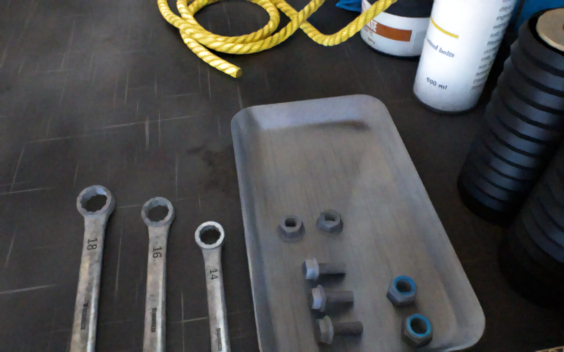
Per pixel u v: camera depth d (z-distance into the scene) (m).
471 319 0.287
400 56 0.505
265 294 0.311
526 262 0.300
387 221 0.355
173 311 0.316
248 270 0.336
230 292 0.325
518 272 0.310
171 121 0.444
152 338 0.297
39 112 0.454
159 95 0.470
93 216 0.357
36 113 0.453
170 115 0.450
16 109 0.457
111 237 0.356
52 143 0.425
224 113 0.451
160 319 0.305
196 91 0.474
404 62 0.505
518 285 0.316
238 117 0.404
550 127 0.283
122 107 0.458
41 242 0.353
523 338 0.302
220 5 0.589
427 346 0.291
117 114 0.451
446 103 0.438
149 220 0.353
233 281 0.331
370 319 0.303
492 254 0.344
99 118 0.447
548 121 0.281
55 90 0.476
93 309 0.310
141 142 0.425
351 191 0.375
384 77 0.488
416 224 0.350
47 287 0.328
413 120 0.443
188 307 0.318
